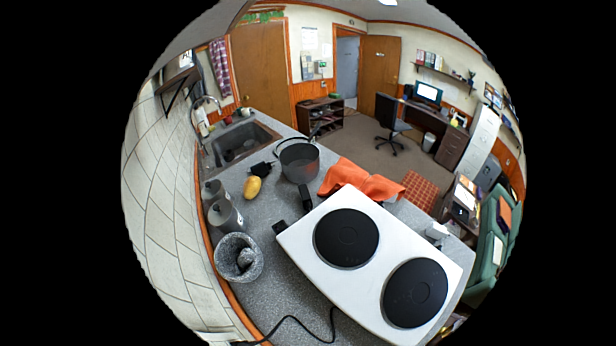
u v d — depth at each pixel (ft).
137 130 0.321
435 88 5.409
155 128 0.687
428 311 0.495
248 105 5.386
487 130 3.308
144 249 0.189
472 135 4.286
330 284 0.800
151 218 0.390
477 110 3.961
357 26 5.796
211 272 0.784
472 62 2.647
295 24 4.058
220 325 0.345
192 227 0.946
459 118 5.151
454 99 5.256
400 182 5.677
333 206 1.257
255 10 2.443
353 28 5.746
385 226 1.092
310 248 0.996
